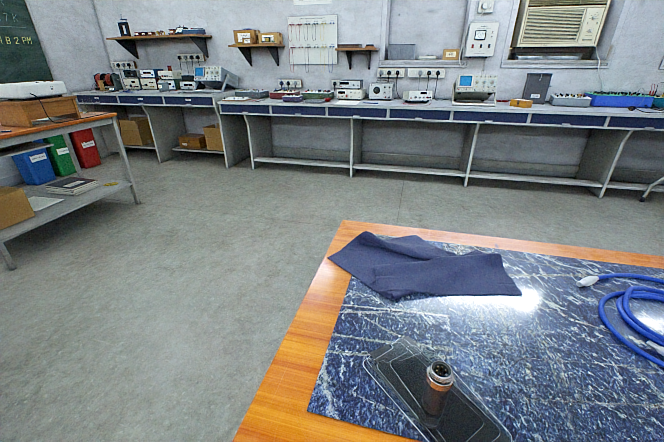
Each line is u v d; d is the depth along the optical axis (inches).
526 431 13.07
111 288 67.66
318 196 111.58
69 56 138.98
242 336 55.72
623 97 102.52
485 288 21.10
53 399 45.36
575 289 21.03
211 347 53.63
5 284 69.03
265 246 82.33
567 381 15.06
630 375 15.28
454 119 107.42
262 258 77.41
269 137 150.03
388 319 18.83
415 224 92.34
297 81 136.64
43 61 128.93
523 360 16.16
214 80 130.72
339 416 13.74
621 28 102.74
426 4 123.44
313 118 143.70
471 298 20.38
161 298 64.73
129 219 96.94
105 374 49.05
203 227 91.90
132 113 167.93
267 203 106.63
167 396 45.80
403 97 119.42
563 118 99.01
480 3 108.80
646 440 12.64
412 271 22.51
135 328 57.51
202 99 127.01
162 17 140.84
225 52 140.61
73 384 47.51
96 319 59.55
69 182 97.99
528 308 19.50
